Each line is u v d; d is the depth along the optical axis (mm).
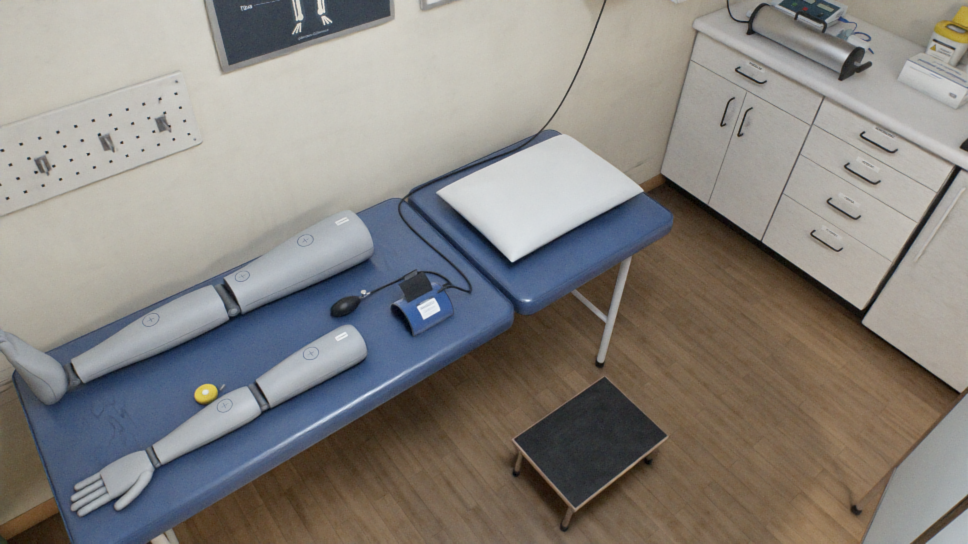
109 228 1722
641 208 2219
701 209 3338
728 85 2827
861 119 2434
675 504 2279
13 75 1382
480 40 2130
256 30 1637
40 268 1668
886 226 2531
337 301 1852
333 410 1660
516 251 1965
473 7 2034
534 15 2211
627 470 2161
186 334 1741
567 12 2298
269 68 1738
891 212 2492
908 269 2532
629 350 2724
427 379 2598
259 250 2078
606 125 2847
